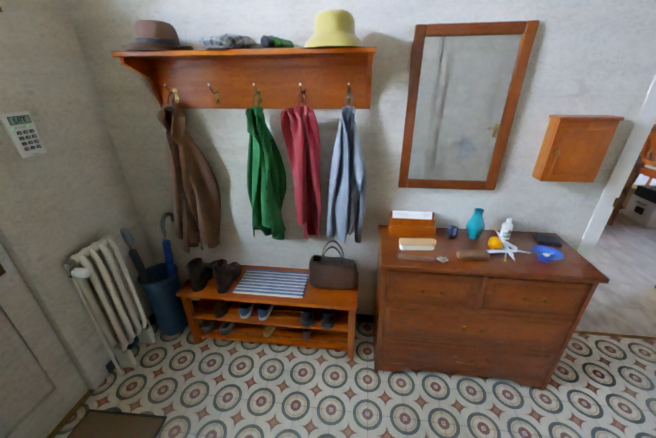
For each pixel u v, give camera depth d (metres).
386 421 1.549
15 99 1.271
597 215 1.604
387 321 1.600
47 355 1.477
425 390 1.697
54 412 1.527
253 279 1.893
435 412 1.588
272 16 1.376
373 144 1.584
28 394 1.406
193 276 1.748
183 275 2.184
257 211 1.662
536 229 1.690
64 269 1.431
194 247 2.052
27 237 1.338
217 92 1.539
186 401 1.655
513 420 1.549
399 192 1.689
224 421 1.557
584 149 1.389
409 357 1.698
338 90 1.466
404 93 1.454
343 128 1.448
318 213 1.735
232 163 1.733
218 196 1.780
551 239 1.573
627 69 1.306
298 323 1.841
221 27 1.422
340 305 1.681
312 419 1.561
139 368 1.844
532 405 1.618
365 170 1.516
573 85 1.356
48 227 1.424
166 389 1.719
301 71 1.448
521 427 1.519
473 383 1.733
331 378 1.768
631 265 2.762
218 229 1.856
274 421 1.554
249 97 1.533
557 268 1.371
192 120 1.646
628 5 1.211
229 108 1.572
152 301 1.922
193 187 1.683
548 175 1.465
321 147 1.626
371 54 1.206
